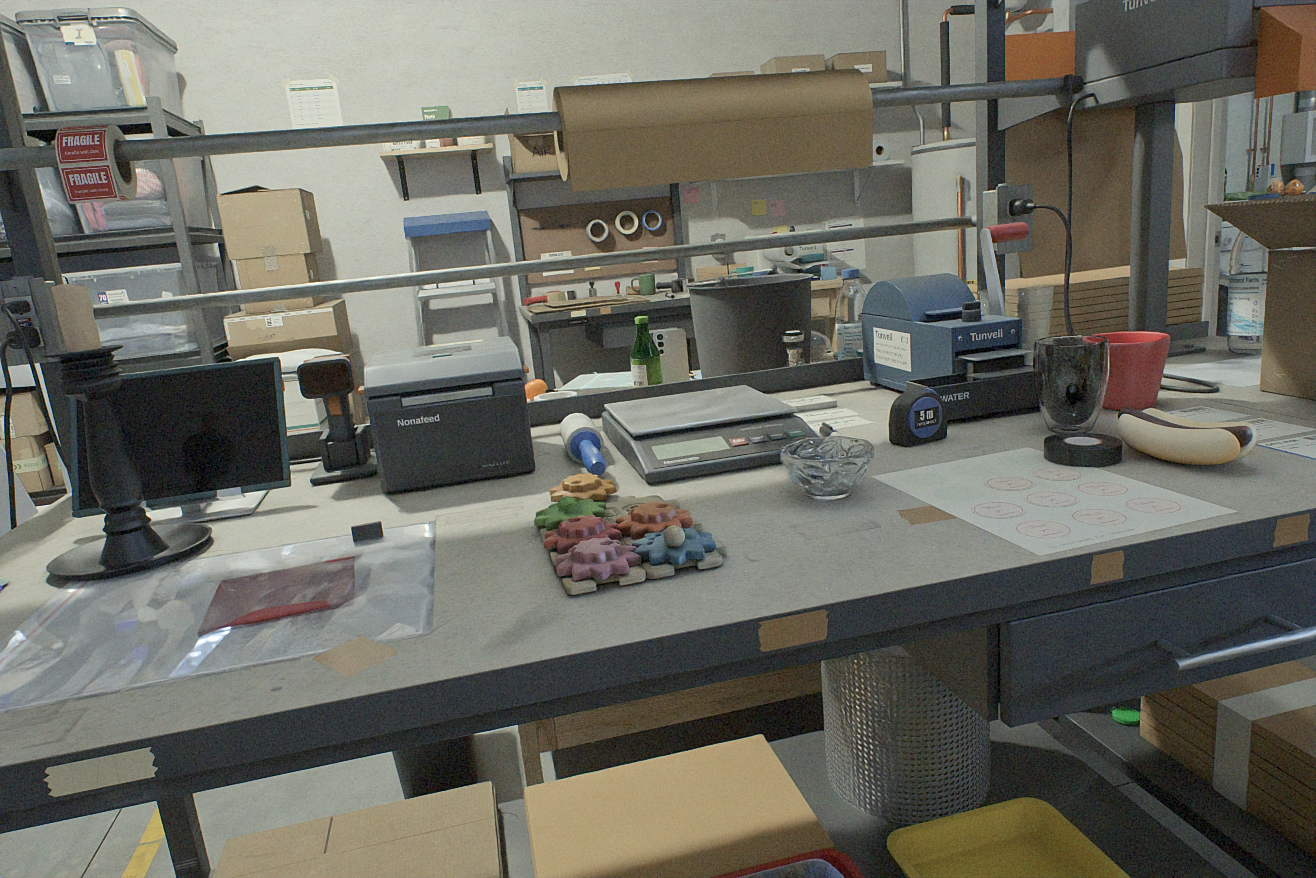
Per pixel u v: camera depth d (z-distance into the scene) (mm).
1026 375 1198
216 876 1366
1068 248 1415
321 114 3855
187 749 590
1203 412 1131
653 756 2023
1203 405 1167
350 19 3807
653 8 4089
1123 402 1171
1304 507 785
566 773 1991
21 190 1194
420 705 623
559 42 4023
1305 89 1151
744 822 1407
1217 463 893
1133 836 1332
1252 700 1376
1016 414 1216
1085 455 953
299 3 3749
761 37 4231
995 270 1324
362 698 612
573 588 741
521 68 4008
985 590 715
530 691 640
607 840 1396
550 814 1472
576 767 2009
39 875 1819
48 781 573
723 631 667
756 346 1889
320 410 3223
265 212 3353
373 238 4009
